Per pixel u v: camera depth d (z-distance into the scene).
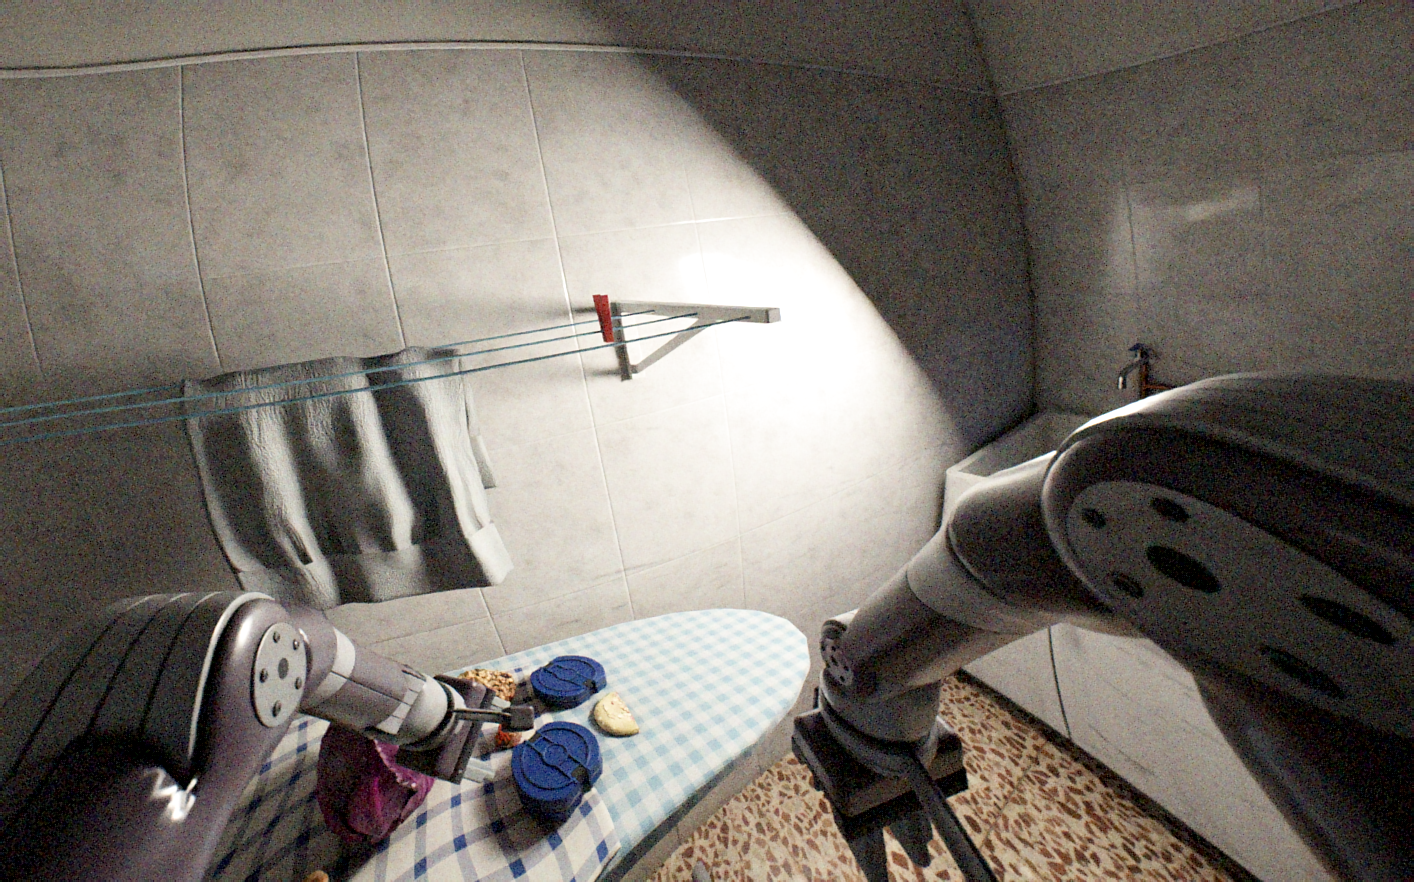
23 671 0.611
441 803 0.562
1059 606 0.155
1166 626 0.121
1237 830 0.952
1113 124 1.267
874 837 0.313
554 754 0.581
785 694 0.664
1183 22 1.102
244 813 0.586
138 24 0.679
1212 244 1.135
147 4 0.682
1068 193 1.431
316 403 0.677
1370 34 0.947
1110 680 1.017
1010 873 0.990
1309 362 1.053
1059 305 1.519
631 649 0.831
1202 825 0.986
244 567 0.621
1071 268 1.467
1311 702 0.106
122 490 0.666
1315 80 0.987
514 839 0.522
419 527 0.721
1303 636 0.103
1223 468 0.107
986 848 1.016
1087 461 0.137
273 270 0.775
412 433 0.733
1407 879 0.111
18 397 0.616
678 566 1.038
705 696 0.684
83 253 0.661
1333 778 0.112
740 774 1.124
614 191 0.990
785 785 1.125
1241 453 0.106
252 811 0.586
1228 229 1.107
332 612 0.775
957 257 1.402
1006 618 0.187
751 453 1.105
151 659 0.185
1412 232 0.946
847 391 1.216
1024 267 1.577
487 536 0.769
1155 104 1.173
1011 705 1.246
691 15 1.069
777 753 1.177
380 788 0.517
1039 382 1.604
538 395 0.930
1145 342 1.295
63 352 0.645
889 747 0.287
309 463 0.673
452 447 0.758
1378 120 0.950
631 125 1.007
